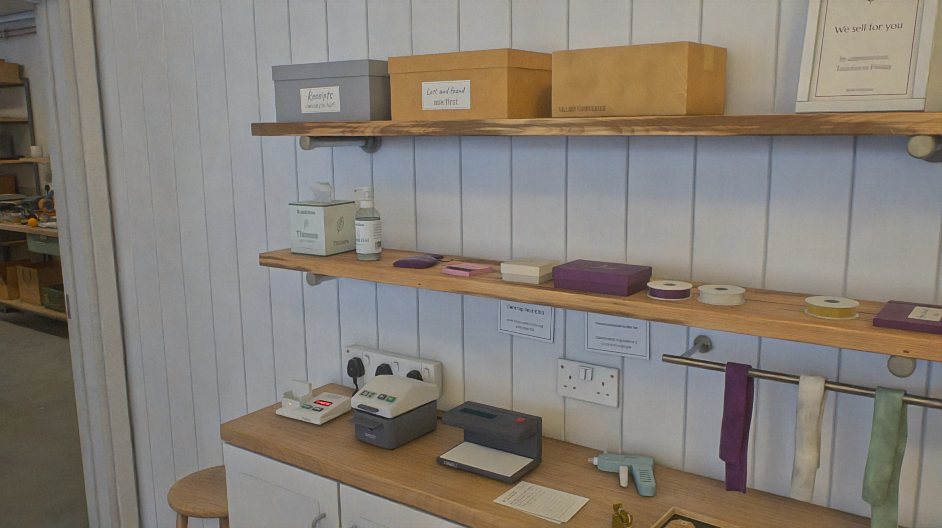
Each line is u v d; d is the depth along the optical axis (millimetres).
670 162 1540
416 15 1843
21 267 6348
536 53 1553
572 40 1622
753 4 1406
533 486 1555
